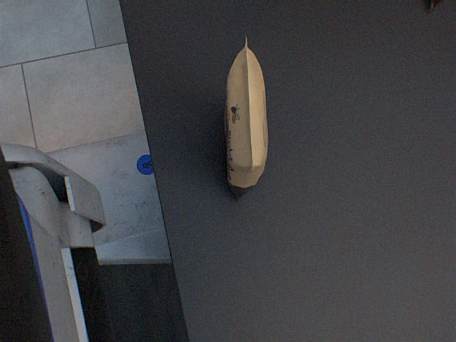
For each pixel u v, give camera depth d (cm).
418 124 60.7
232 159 45.5
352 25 61.9
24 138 143.1
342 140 60.4
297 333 58.2
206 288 58.6
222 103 60.8
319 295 58.6
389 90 61.1
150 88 60.9
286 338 58.1
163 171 59.9
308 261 59.0
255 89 44.7
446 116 60.8
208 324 58.2
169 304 76.3
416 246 59.2
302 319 58.3
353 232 59.4
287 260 59.0
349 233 59.3
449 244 59.3
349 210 59.6
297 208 59.6
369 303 58.6
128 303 63.7
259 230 59.3
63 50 145.7
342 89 61.1
